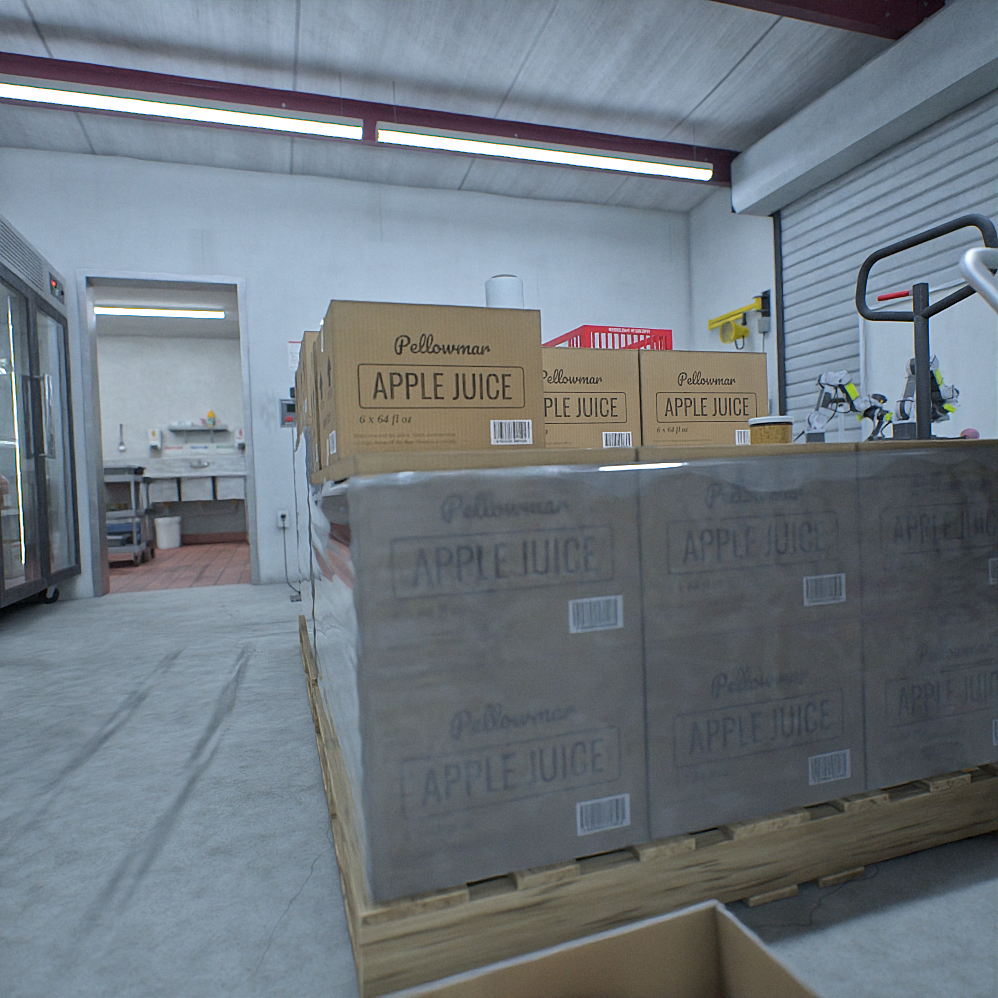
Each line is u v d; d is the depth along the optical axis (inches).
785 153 165.51
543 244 212.60
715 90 163.68
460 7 132.76
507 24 138.00
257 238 186.47
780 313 185.42
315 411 58.18
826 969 34.57
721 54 150.99
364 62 146.94
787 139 164.68
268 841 49.39
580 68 152.75
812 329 175.76
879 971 34.29
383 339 46.21
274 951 37.55
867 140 147.25
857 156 154.61
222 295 278.83
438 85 155.83
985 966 34.34
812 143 157.33
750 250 200.01
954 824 44.59
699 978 24.39
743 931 23.13
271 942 38.31
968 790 44.95
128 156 175.99
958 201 137.54
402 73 151.00
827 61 155.62
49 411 145.75
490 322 48.70
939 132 140.90
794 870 40.60
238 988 34.86
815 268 174.08
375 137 164.13
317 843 48.84
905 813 43.27
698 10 137.83
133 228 177.02
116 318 308.10
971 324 131.95
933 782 43.98
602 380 65.87
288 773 61.14
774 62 155.31
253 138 171.43
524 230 210.59
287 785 58.66
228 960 36.98
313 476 65.93
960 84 126.97
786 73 159.09
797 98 168.81
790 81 161.98
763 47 150.10
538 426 50.00
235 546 323.33
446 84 155.58
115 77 146.77
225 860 47.06
